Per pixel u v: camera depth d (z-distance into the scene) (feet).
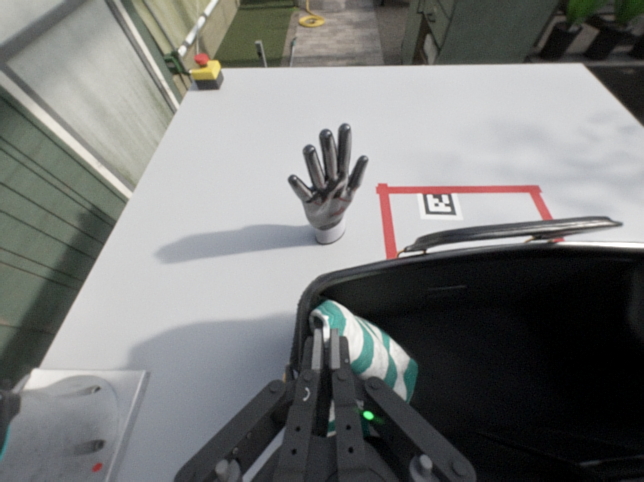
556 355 1.266
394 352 1.176
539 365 1.245
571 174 1.914
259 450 0.422
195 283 1.521
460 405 1.168
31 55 3.693
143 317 1.422
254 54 9.037
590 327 1.095
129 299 1.477
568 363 1.231
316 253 1.609
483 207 1.771
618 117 2.250
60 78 4.081
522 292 1.219
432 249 1.609
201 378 1.262
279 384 0.464
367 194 1.850
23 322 3.513
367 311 1.260
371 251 1.610
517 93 2.467
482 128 2.207
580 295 1.090
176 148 2.146
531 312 1.384
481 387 1.203
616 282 0.914
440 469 0.335
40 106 3.750
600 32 5.293
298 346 0.767
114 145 5.074
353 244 1.638
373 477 0.333
